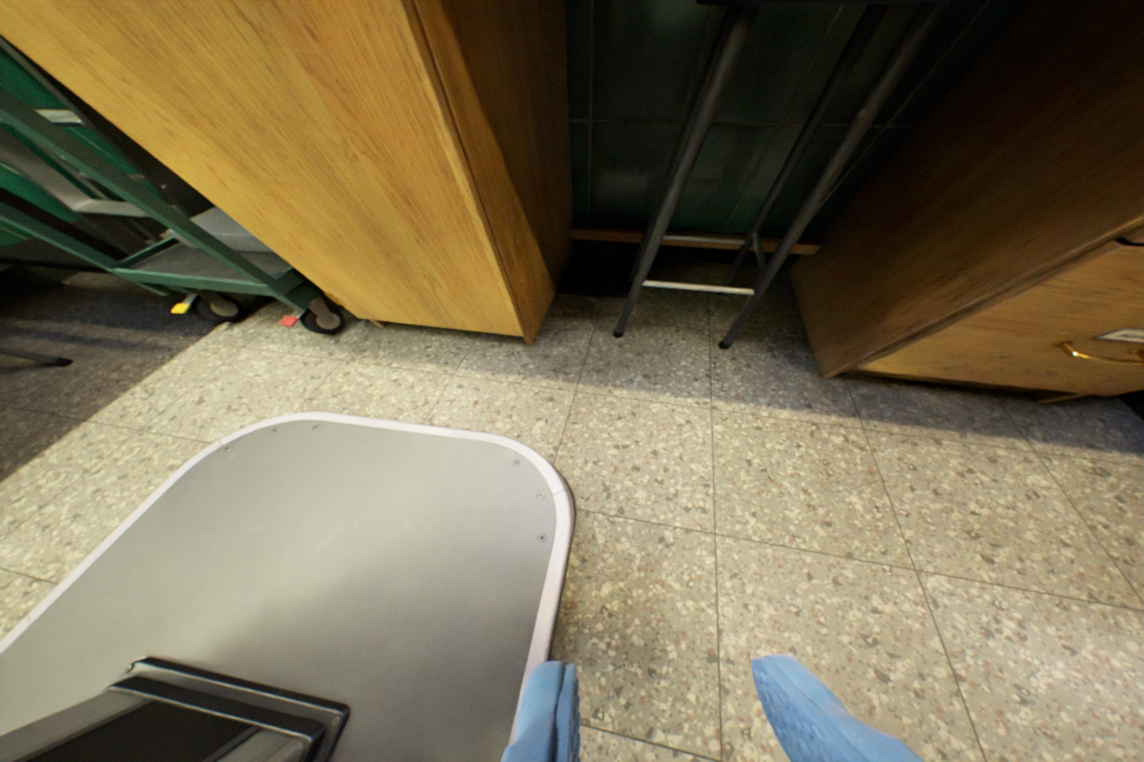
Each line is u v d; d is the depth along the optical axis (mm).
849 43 355
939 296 442
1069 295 350
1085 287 337
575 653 392
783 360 686
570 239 882
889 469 529
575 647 396
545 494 286
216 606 239
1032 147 371
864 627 402
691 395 633
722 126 608
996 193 398
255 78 276
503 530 268
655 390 643
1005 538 461
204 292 728
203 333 783
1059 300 358
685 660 386
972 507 489
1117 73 313
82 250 575
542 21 422
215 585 247
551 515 275
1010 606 412
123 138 637
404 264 496
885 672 375
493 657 217
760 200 733
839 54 492
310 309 693
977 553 450
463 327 672
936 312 441
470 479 296
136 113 326
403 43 236
